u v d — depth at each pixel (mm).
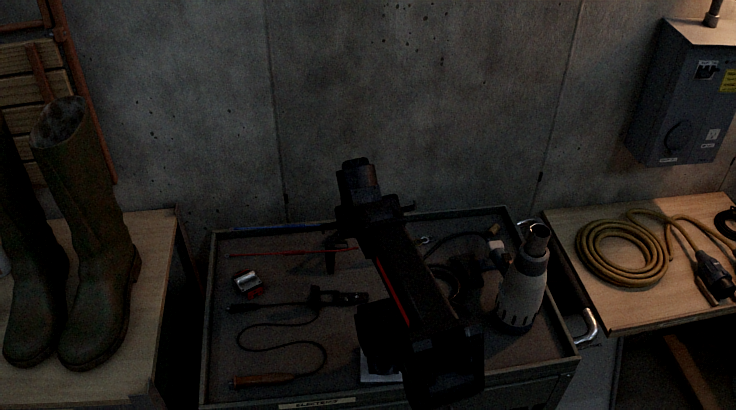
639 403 1795
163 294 991
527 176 1292
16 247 856
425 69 1058
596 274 1200
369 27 981
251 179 1167
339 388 918
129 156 1075
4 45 820
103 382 837
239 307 1030
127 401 822
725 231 1308
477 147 1209
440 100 1111
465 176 1260
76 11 859
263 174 1164
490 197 1318
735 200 1497
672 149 1154
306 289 1085
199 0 892
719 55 1008
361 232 759
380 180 1227
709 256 1184
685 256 1252
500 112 1155
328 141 1135
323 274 1117
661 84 1090
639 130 1193
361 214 752
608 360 1591
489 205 1258
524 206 1358
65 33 834
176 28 918
